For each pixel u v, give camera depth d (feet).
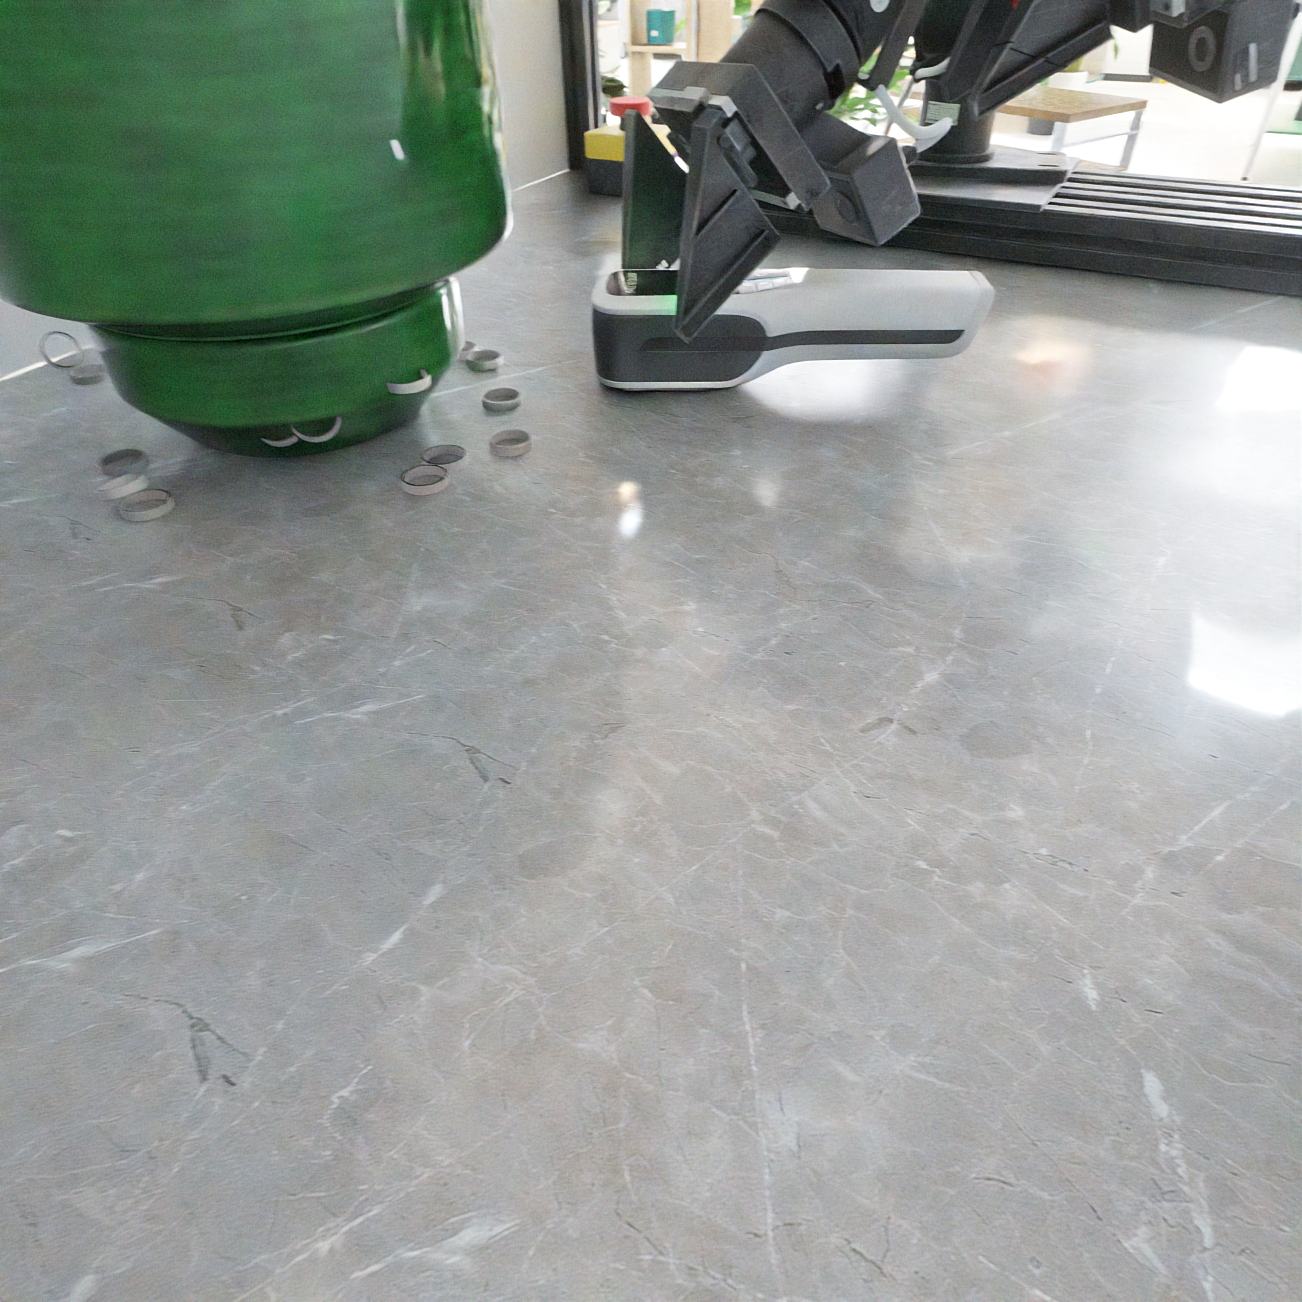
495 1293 0.600
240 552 1.311
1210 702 1.036
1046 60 1.456
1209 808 0.914
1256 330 1.942
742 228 1.525
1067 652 1.109
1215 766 0.958
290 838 0.900
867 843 0.885
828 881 0.851
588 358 1.870
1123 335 1.930
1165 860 0.865
